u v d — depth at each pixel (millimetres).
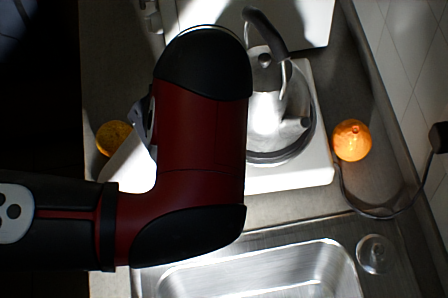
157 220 476
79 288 1889
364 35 1146
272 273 1050
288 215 1010
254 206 1021
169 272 965
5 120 2024
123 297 946
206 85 502
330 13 1105
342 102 1127
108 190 496
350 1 1194
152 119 549
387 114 1067
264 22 846
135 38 1230
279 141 961
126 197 496
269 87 907
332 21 1235
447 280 910
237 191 503
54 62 1680
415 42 912
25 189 490
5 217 478
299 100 944
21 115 2018
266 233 990
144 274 962
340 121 1105
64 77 1898
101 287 956
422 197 963
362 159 1061
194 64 505
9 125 2051
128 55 1207
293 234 989
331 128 1098
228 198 494
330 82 1153
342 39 1208
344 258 986
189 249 491
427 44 869
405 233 985
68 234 477
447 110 820
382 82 1086
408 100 977
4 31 1542
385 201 1017
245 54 530
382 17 1039
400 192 1024
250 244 982
